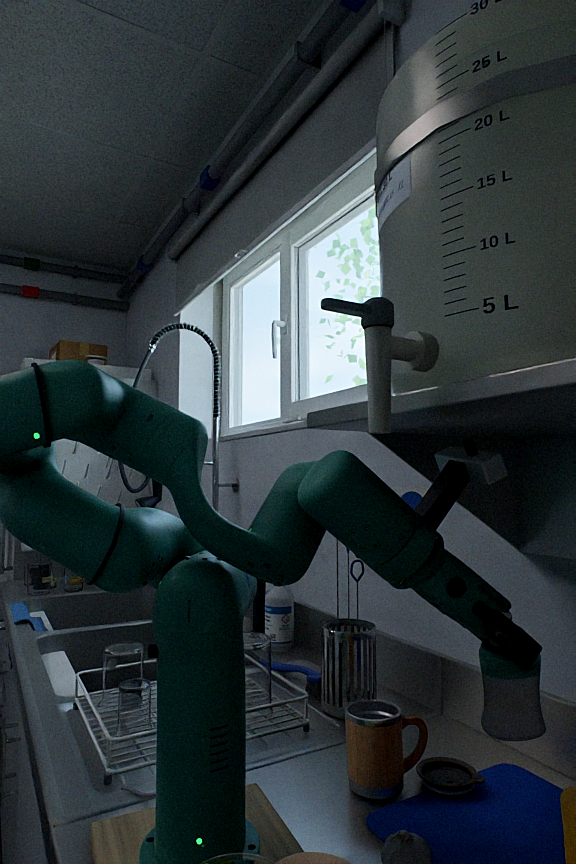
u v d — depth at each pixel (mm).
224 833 538
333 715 946
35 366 539
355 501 507
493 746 829
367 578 1168
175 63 1648
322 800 690
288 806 677
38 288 2956
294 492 572
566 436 779
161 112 1869
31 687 1070
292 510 558
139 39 1558
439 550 541
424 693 984
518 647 558
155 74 1693
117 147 2065
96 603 1999
